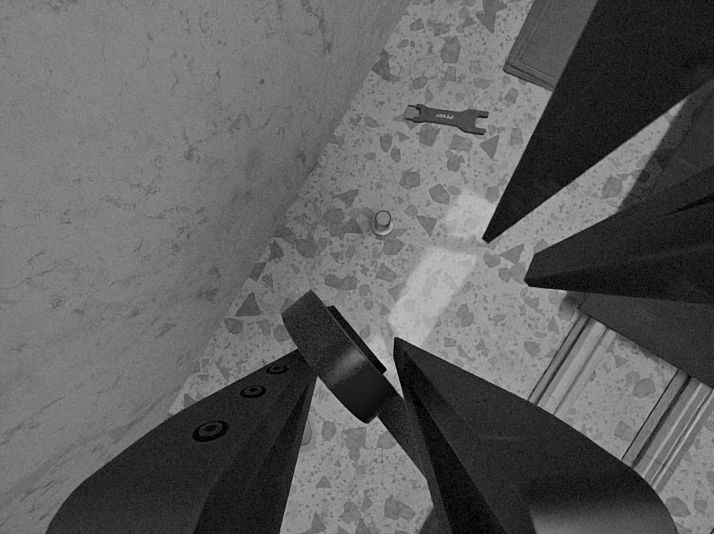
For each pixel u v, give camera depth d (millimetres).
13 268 135
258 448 55
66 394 210
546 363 381
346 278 397
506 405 60
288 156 319
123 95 137
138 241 193
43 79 109
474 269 387
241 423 55
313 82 282
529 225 384
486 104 388
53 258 149
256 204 312
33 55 104
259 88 218
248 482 51
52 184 131
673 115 375
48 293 157
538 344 382
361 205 396
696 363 337
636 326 341
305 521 397
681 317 338
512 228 385
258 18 183
